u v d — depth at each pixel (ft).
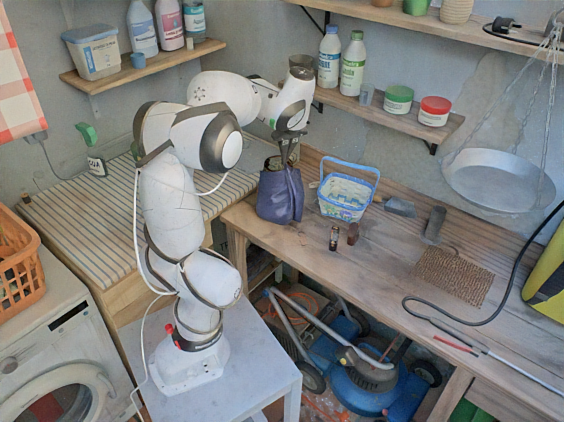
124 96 5.737
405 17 3.577
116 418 5.614
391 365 5.074
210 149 2.332
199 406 3.417
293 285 6.966
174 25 5.364
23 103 1.117
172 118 2.411
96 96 5.417
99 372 4.730
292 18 4.985
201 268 2.898
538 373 3.504
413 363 6.236
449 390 3.983
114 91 5.587
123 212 4.990
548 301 3.826
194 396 3.482
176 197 2.417
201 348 3.406
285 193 4.762
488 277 4.157
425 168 4.822
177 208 2.454
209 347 3.464
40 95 4.864
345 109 4.404
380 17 3.653
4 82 1.060
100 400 4.956
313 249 4.626
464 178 3.614
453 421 5.387
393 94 4.116
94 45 4.548
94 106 5.438
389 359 5.645
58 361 4.355
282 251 4.599
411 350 6.671
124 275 4.342
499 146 4.136
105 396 4.984
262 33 5.405
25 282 4.260
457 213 4.705
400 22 3.561
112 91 5.564
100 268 4.303
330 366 6.058
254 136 6.382
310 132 5.734
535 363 3.584
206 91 2.529
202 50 5.534
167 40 5.410
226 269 2.924
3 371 3.762
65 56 4.896
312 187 5.458
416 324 3.880
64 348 4.345
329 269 4.400
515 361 3.590
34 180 5.129
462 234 4.801
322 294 7.538
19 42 4.457
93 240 4.619
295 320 6.379
